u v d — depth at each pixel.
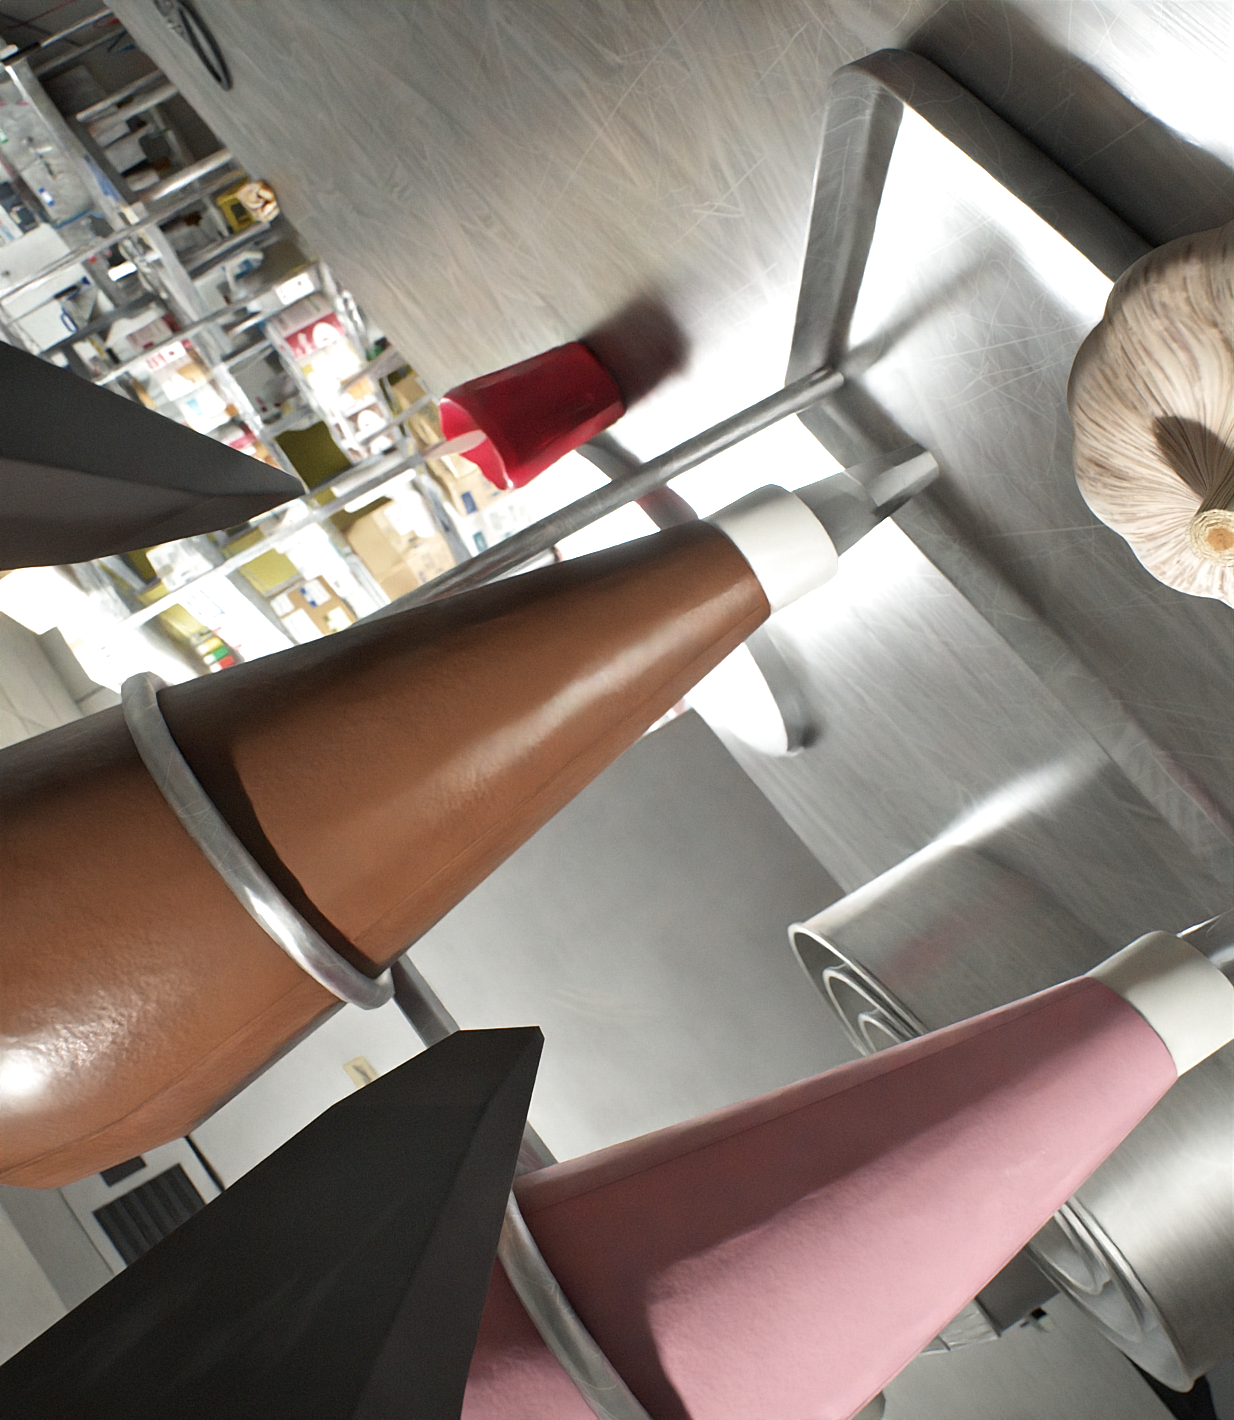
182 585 4.401
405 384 4.702
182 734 0.203
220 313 3.193
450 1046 0.117
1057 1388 2.236
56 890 0.189
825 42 0.223
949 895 0.467
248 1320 0.082
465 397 0.481
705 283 0.350
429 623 0.219
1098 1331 2.261
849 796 0.610
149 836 0.193
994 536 0.294
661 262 0.367
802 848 1.891
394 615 0.227
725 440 0.303
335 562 5.472
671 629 0.223
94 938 0.188
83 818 0.194
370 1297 0.080
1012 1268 1.805
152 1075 0.196
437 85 0.429
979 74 0.193
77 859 0.191
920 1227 0.182
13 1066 0.185
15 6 4.834
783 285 0.309
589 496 0.299
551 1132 1.798
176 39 0.831
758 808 1.910
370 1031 1.849
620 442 0.545
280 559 5.659
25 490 0.079
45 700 6.683
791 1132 0.193
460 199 0.503
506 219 0.469
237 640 5.217
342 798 0.201
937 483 0.301
